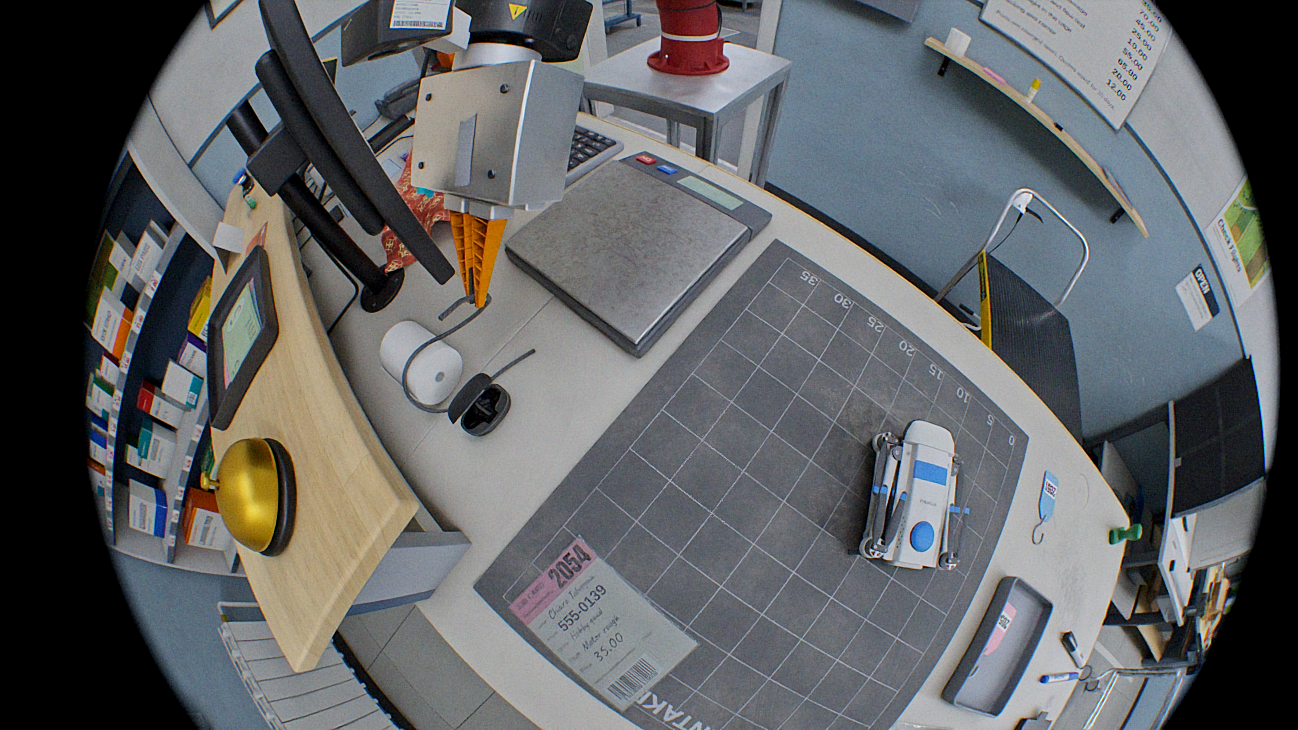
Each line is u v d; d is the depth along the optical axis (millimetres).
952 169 998
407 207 207
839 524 318
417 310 408
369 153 153
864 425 356
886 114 1021
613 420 360
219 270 236
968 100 749
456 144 184
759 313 404
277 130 150
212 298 215
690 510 324
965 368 387
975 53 595
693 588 297
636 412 359
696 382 372
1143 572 613
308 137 136
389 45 89
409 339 319
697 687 258
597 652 269
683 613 287
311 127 134
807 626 280
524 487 332
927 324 410
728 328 396
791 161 1503
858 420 358
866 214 1456
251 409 163
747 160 1651
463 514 318
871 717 232
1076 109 444
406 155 547
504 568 297
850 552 301
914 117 952
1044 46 377
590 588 293
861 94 1021
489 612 281
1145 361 665
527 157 181
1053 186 709
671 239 397
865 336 396
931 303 423
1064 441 345
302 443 157
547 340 392
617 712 245
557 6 149
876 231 1487
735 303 408
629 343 358
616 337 365
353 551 137
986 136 797
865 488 331
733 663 268
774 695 253
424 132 190
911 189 1198
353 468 155
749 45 2707
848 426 355
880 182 1279
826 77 1052
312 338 188
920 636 266
